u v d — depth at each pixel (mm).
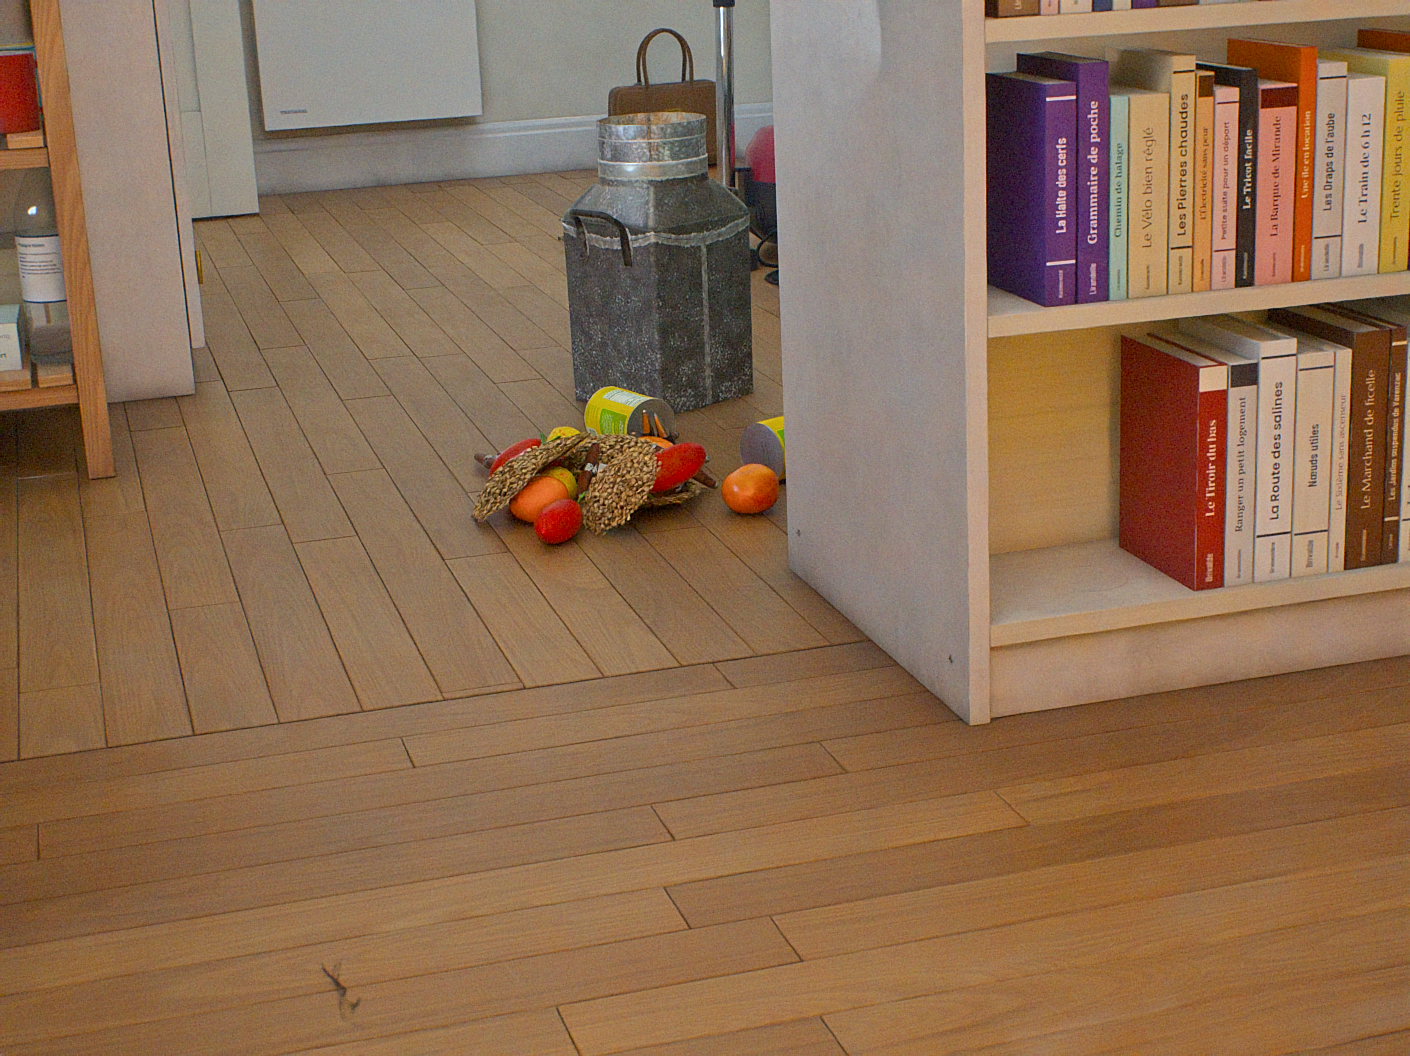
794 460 2370
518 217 4943
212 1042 1496
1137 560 2114
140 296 3320
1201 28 1866
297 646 2256
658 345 3087
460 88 5449
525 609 2338
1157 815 1780
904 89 1942
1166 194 1909
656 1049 1462
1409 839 1718
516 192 5323
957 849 1736
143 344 3339
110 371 3336
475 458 2894
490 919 1653
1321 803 1789
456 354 3580
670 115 3194
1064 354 2119
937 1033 1467
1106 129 1878
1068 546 2165
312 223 4986
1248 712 1980
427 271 4328
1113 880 1672
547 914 1657
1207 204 1922
